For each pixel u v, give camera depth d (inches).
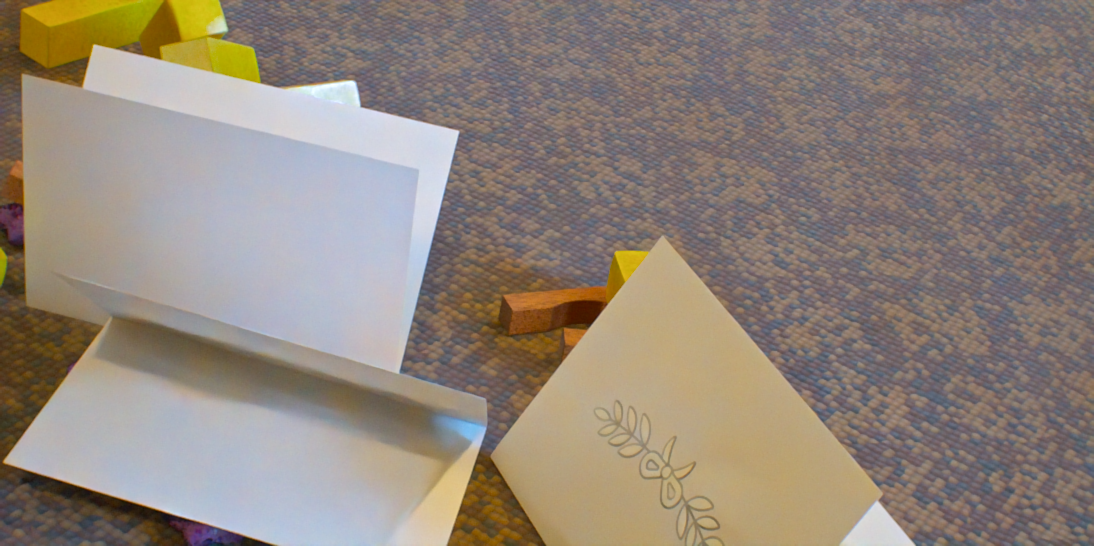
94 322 29.50
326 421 27.98
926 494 29.19
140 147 27.48
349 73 37.85
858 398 31.09
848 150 38.43
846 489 23.41
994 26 45.03
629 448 26.25
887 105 40.47
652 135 37.64
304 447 27.28
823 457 23.83
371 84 37.60
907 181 37.71
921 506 28.92
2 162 33.05
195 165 27.44
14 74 35.73
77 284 25.62
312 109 29.39
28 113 27.56
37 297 29.44
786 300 33.27
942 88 41.63
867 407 30.91
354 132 29.32
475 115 37.19
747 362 25.29
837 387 31.26
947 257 35.42
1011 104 41.51
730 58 41.19
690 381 25.90
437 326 30.93
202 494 25.74
